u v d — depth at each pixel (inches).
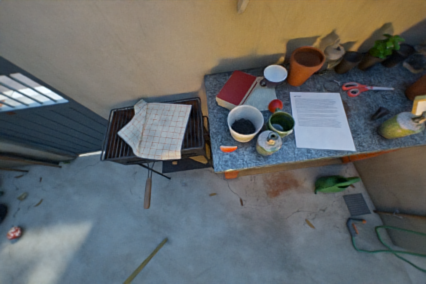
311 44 22.98
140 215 48.77
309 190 48.36
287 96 22.93
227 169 19.03
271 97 22.89
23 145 43.73
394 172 38.72
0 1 14.31
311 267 40.60
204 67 24.59
